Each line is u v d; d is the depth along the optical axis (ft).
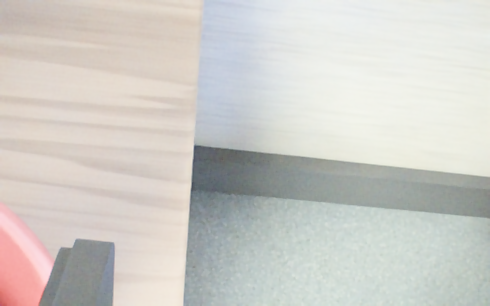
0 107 0.987
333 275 2.780
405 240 2.854
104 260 0.379
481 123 2.175
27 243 0.642
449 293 2.832
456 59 1.818
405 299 2.801
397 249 2.841
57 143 0.987
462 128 2.217
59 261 0.382
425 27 1.685
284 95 2.069
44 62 1.010
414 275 2.828
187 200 0.999
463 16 1.630
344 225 2.830
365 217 2.850
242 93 2.071
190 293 2.685
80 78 1.012
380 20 1.668
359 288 2.784
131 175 0.993
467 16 1.629
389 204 2.819
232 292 2.709
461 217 2.910
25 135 0.983
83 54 1.021
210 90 2.063
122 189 0.987
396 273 2.819
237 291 2.712
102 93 1.012
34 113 0.992
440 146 2.363
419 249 2.854
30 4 1.025
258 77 1.972
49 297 0.360
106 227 0.972
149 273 0.967
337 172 2.521
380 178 2.542
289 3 1.623
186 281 2.692
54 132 0.990
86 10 1.036
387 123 2.213
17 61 1.004
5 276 0.726
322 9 1.638
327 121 2.224
